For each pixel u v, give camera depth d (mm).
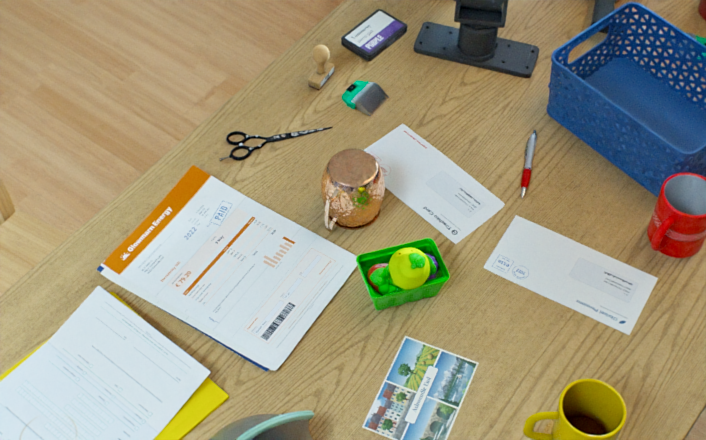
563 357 1480
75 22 2972
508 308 1528
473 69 1819
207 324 1496
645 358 1481
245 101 1768
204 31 2955
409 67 1820
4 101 2787
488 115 1755
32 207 2577
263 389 1445
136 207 1631
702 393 1449
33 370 1451
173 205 1621
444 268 1511
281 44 2928
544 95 1783
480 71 1816
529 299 1538
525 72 1801
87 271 1559
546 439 1370
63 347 1472
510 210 1635
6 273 1910
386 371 1464
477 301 1535
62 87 2820
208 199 1628
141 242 1581
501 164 1691
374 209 1584
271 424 1297
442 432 1409
